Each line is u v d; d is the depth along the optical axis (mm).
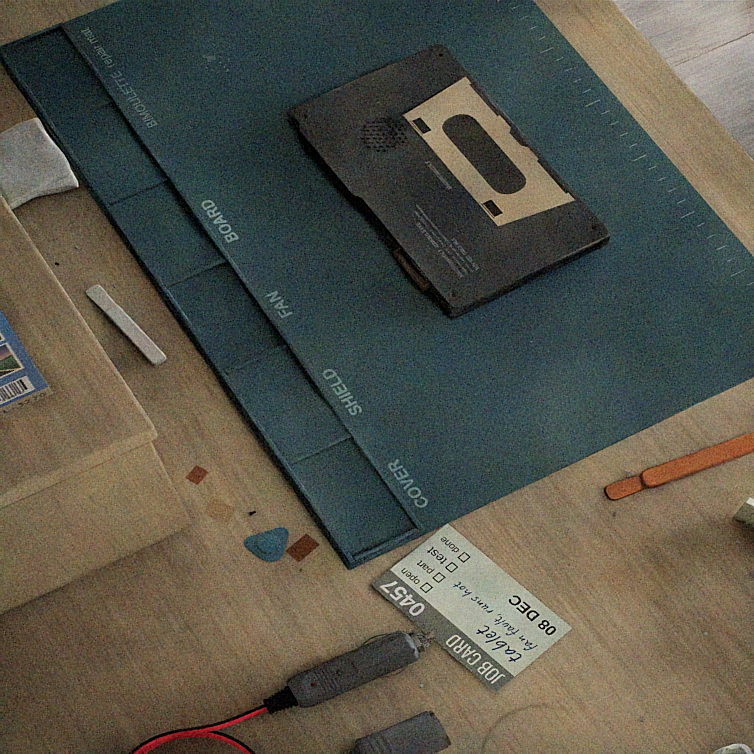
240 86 994
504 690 845
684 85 997
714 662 851
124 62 1001
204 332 926
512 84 995
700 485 891
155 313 933
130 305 935
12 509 724
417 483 889
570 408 908
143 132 981
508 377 915
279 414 906
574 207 943
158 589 867
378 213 942
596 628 858
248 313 931
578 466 896
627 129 982
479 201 945
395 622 860
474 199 946
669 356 921
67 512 763
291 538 878
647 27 1905
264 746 833
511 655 851
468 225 938
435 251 931
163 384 915
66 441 711
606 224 955
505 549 876
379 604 864
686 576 870
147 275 941
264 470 894
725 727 837
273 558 873
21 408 718
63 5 1021
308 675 830
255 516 883
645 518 883
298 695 825
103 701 842
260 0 1020
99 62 1001
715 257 947
